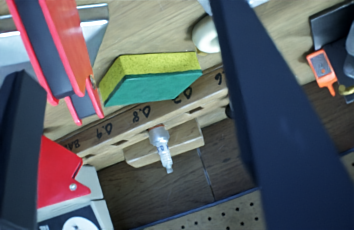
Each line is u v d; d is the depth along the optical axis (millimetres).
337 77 432
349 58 421
